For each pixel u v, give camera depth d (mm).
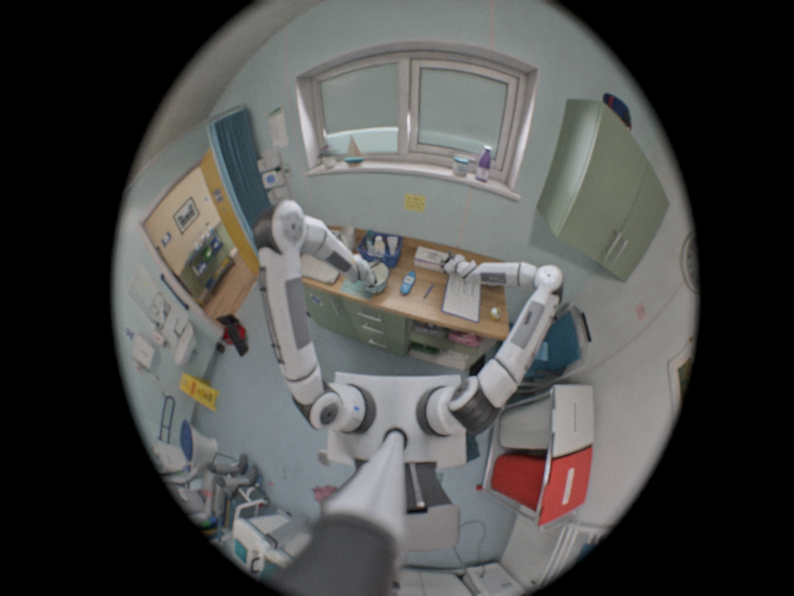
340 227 1243
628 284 387
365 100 684
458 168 738
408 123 750
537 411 716
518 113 498
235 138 555
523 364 332
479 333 854
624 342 369
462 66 424
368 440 451
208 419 772
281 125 672
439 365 1602
